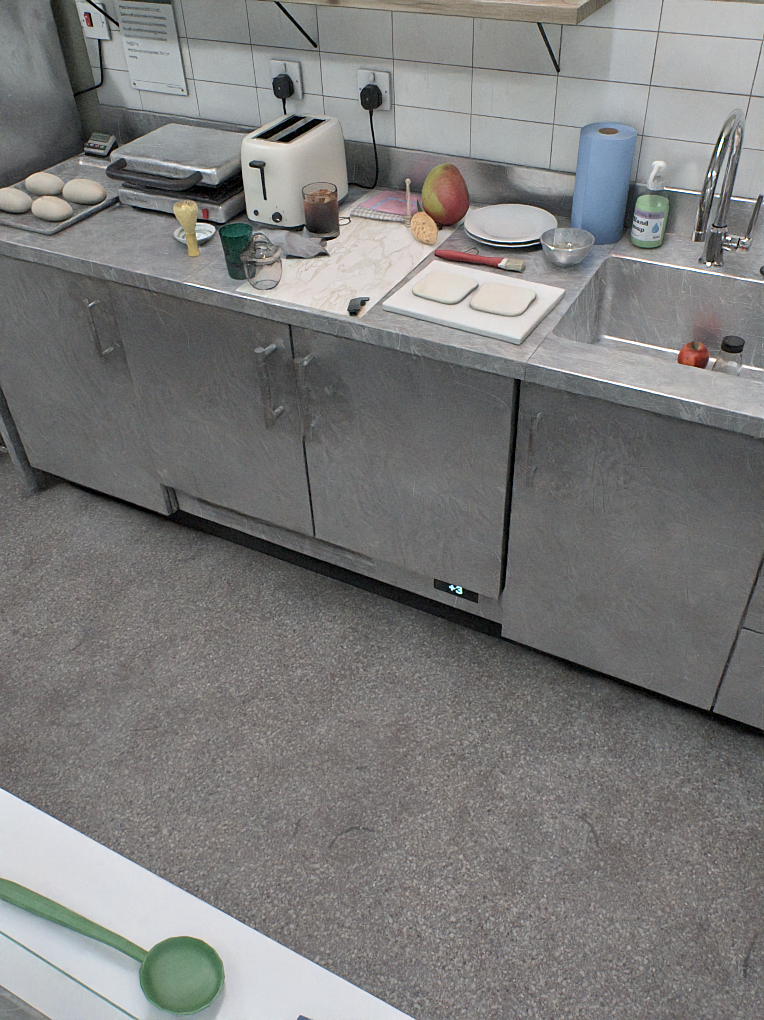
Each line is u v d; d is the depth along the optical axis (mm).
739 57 1714
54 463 2612
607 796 1919
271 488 2175
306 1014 780
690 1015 1586
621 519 1725
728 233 1910
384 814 1906
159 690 2180
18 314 2255
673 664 1896
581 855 1820
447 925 1722
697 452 1553
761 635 1733
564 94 1909
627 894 1755
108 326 2113
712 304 1864
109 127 2551
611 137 1809
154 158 2056
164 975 805
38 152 2452
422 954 1682
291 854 1844
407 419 1821
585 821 1877
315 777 1980
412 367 1731
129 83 2438
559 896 1757
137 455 2382
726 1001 1601
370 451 1930
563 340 1640
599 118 1905
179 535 2612
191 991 795
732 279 1812
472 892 1769
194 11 2211
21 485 2820
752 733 2027
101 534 2628
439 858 1826
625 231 1993
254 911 1756
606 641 1951
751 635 1745
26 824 930
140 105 2466
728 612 1738
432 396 1752
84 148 2494
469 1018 1595
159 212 2170
